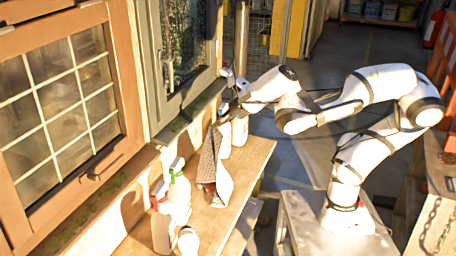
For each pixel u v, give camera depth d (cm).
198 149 171.4
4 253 78.7
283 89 106.3
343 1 537.6
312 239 141.3
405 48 461.2
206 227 128.5
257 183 215.2
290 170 252.4
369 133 122.4
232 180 150.4
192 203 139.3
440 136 173.6
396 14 547.0
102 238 113.4
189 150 162.2
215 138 128.5
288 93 110.3
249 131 299.3
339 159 126.2
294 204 158.3
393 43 479.4
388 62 421.1
